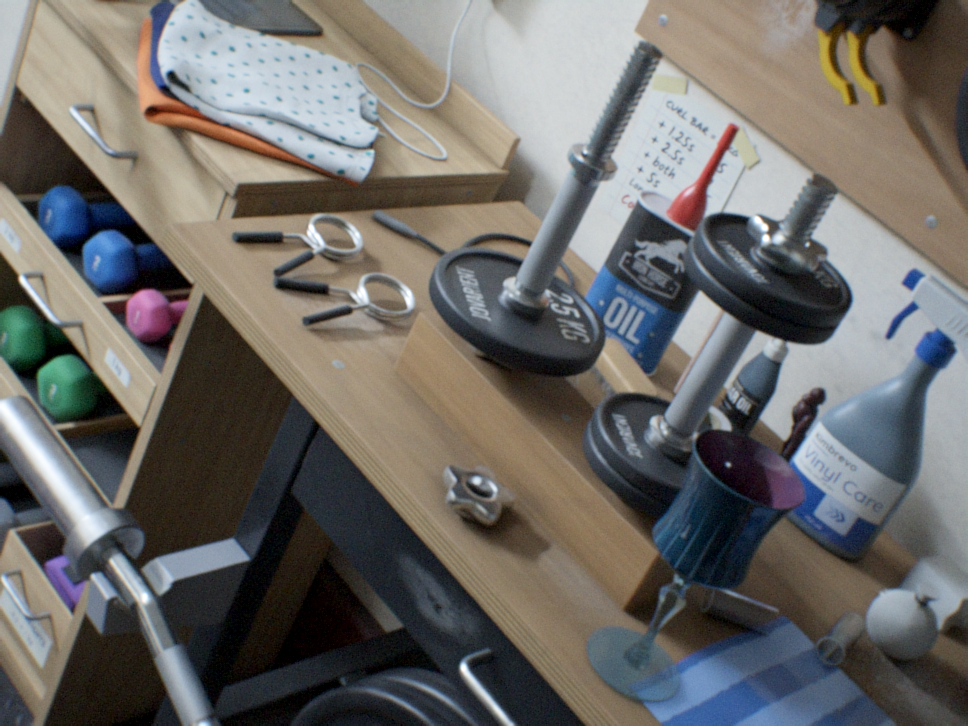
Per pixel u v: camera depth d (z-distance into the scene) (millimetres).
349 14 1930
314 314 1369
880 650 1324
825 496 1406
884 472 1371
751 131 1606
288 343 1337
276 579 2059
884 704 1261
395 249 1560
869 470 1376
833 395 1574
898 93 1467
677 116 1667
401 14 1946
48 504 1394
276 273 1412
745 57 1580
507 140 1770
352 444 1272
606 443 1188
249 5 1855
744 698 1188
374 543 1305
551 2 1773
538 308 1298
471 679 1187
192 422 1707
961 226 1438
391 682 1553
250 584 1448
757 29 1566
